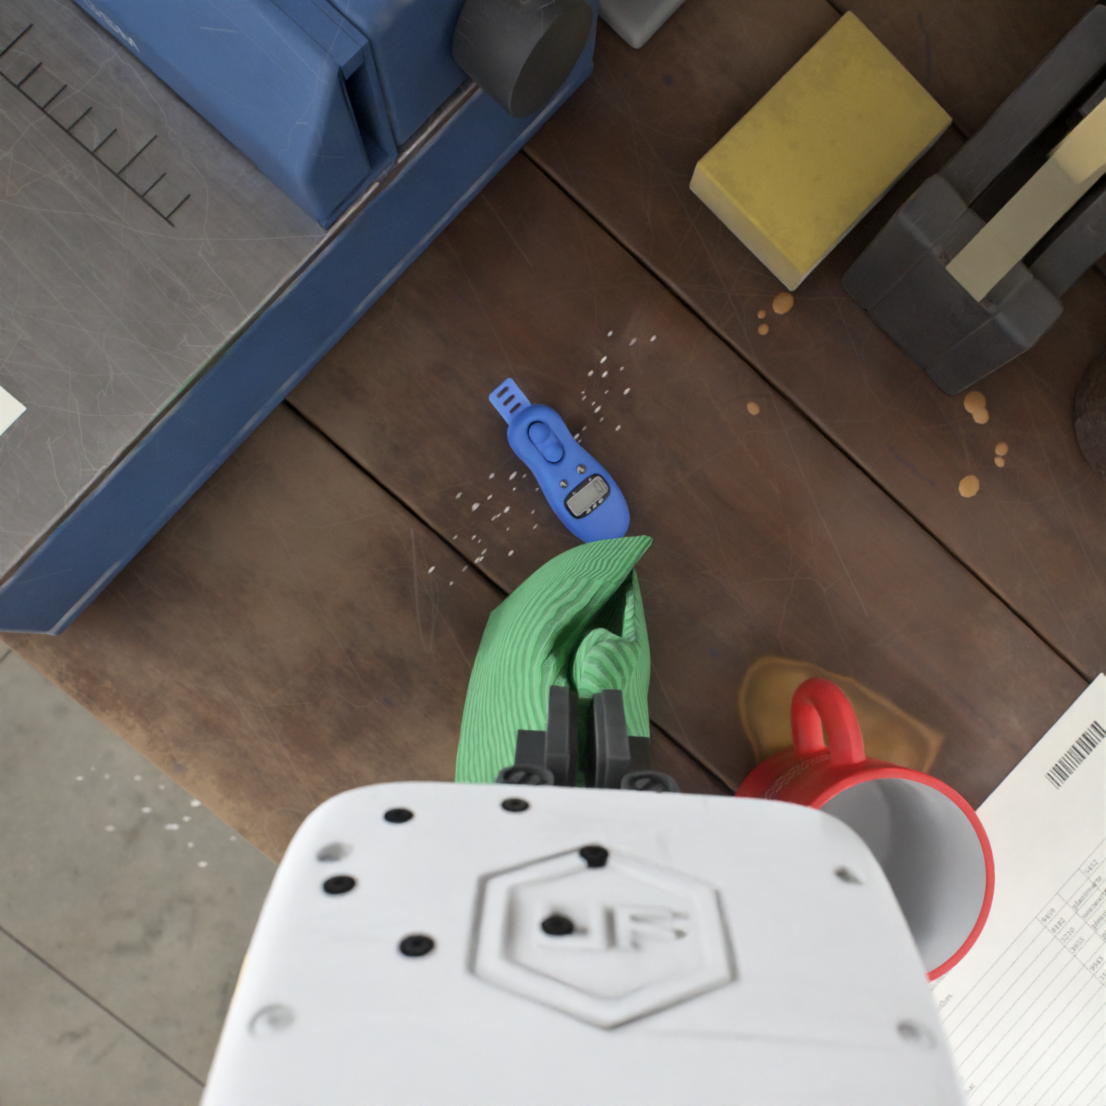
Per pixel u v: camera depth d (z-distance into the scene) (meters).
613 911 0.144
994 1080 0.449
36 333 0.313
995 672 0.451
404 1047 0.116
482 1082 0.112
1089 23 0.383
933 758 0.446
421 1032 0.118
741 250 0.435
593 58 0.426
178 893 1.157
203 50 0.281
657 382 0.429
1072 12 0.457
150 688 0.400
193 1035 1.159
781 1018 0.127
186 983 1.158
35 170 0.313
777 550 0.437
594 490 0.405
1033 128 0.397
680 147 0.431
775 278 0.437
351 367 0.412
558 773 0.213
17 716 1.133
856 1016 0.130
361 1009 0.121
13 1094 1.132
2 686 1.131
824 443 0.440
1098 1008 0.456
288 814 0.408
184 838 1.158
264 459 0.407
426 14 0.281
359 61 0.271
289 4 0.264
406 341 0.415
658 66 0.430
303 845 0.154
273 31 0.266
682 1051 0.119
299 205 0.323
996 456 0.451
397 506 0.414
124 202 0.317
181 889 1.158
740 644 0.434
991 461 0.451
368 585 0.412
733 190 0.412
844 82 0.418
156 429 0.326
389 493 0.440
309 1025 0.119
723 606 0.433
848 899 0.155
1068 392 0.456
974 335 0.393
